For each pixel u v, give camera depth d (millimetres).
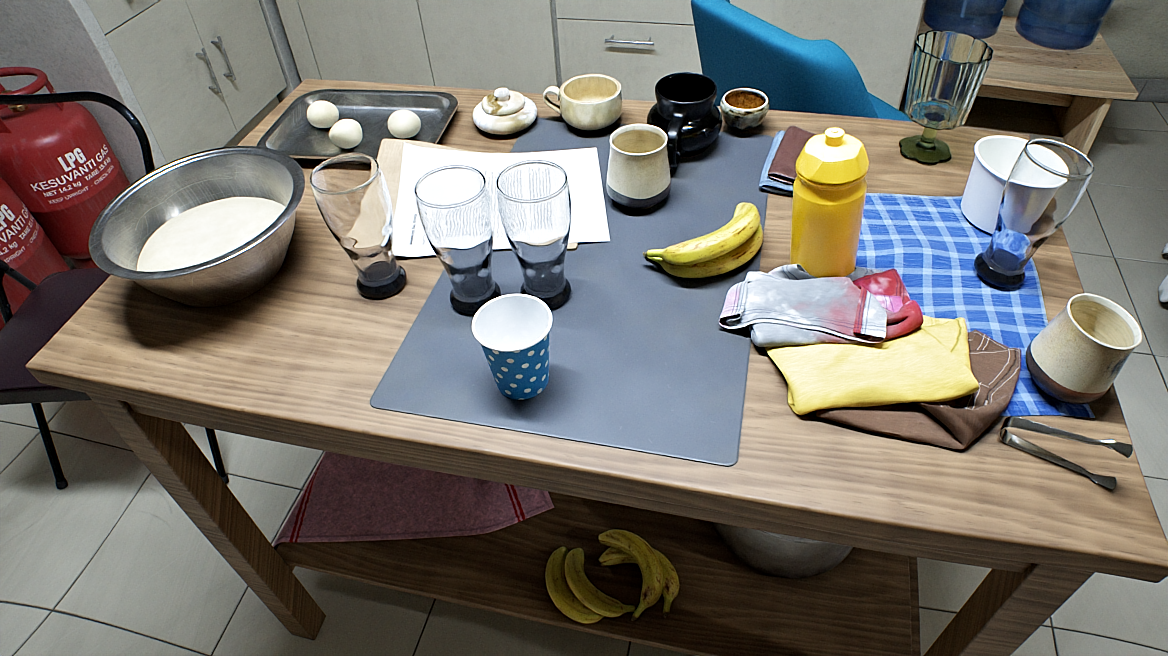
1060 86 2223
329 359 796
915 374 706
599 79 1107
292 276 898
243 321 846
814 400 697
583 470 682
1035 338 712
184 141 2407
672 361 768
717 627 1165
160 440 949
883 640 1134
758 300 799
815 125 1085
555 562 1227
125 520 1622
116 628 1440
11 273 1556
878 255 869
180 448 989
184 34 2320
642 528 1294
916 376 702
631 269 875
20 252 1866
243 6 2577
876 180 981
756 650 1136
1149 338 1860
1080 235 2166
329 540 1304
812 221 760
